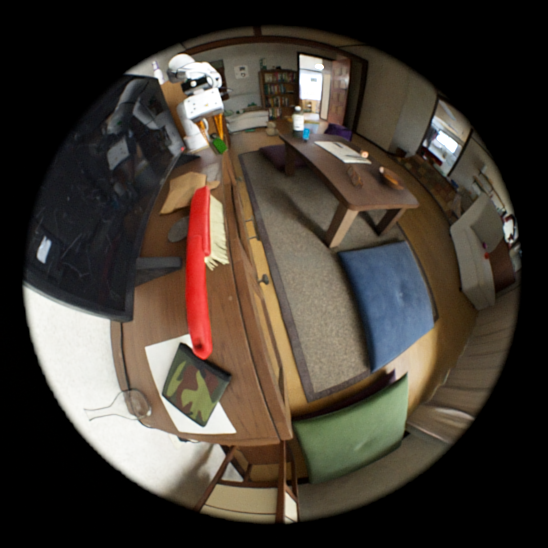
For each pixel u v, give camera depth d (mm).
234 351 177
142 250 256
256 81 947
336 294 604
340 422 301
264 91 1182
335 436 270
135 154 138
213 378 150
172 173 394
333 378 472
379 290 527
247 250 459
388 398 302
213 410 133
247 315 198
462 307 449
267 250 702
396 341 441
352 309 574
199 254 157
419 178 1048
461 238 502
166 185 359
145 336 185
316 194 841
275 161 945
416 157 904
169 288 216
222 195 292
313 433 296
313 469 189
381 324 476
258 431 127
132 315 146
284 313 591
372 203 373
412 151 1101
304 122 1131
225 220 261
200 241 167
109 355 157
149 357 170
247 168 1016
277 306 611
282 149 1025
